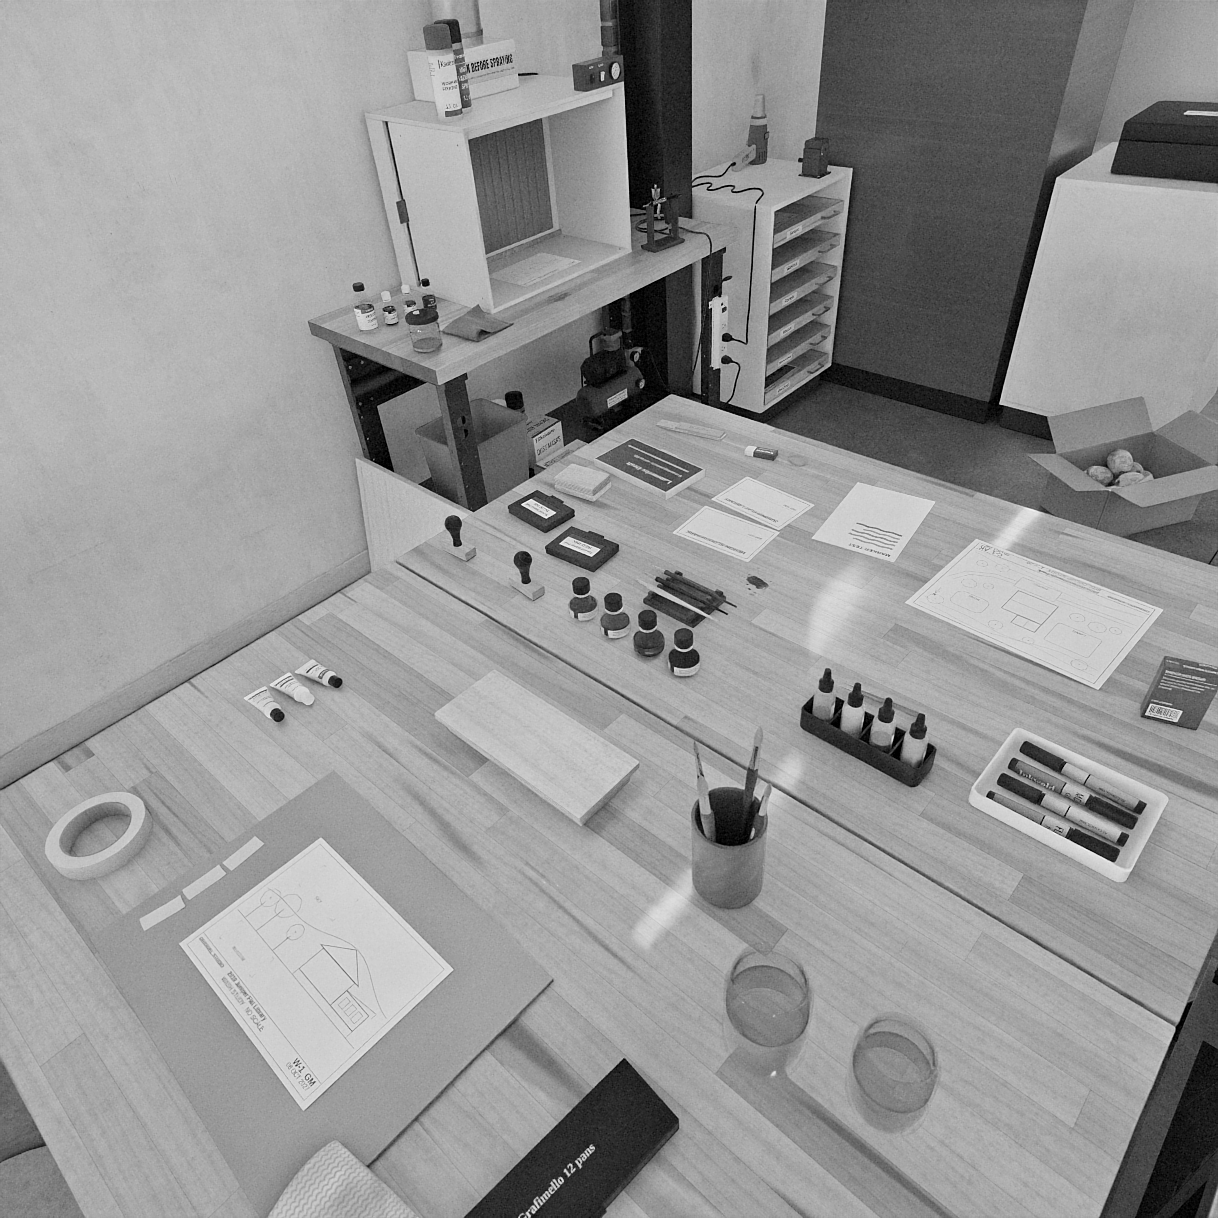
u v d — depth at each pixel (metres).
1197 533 2.971
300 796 1.108
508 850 1.031
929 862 0.981
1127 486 2.834
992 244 3.250
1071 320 3.209
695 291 3.538
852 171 3.460
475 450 2.523
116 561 2.457
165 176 2.177
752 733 1.143
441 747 1.163
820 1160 0.767
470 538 1.536
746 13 3.465
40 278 2.070
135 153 2.113
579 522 1.551
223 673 1.307
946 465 3.409
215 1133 0.813
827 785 1.071
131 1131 0.827
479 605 1.389
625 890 0.979
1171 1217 1.052
